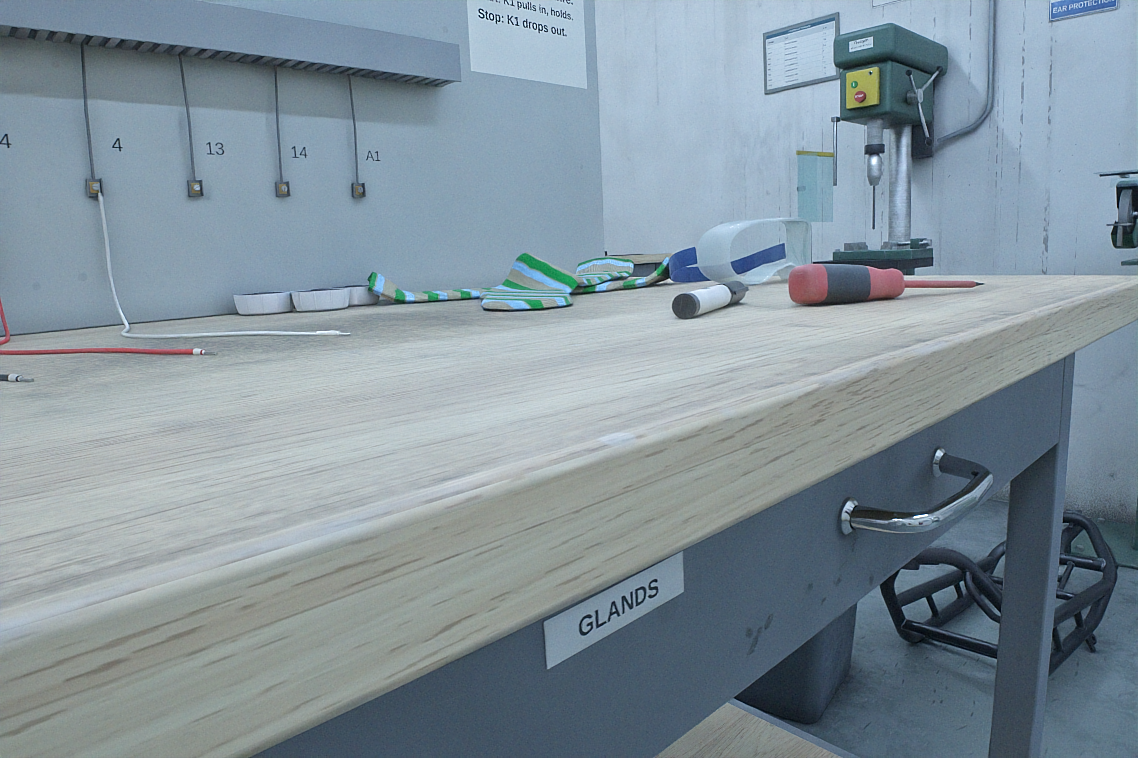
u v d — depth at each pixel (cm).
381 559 13.8
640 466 18.7
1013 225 236.1
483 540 15.4
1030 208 231.6
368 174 85.2
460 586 15.1
